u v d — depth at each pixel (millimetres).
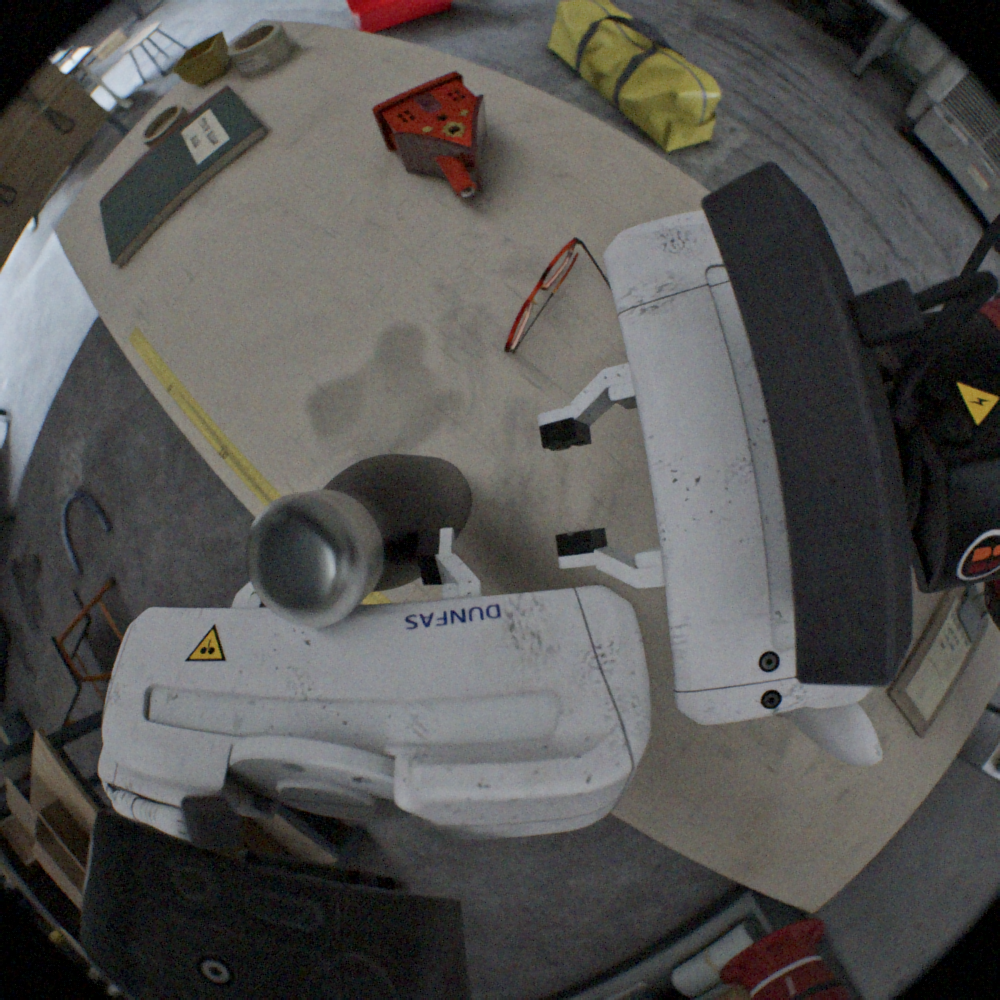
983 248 67
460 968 74
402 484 206
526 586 453
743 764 441
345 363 462
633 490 449
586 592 156
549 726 123
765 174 83
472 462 456
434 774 101
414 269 459
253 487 466
